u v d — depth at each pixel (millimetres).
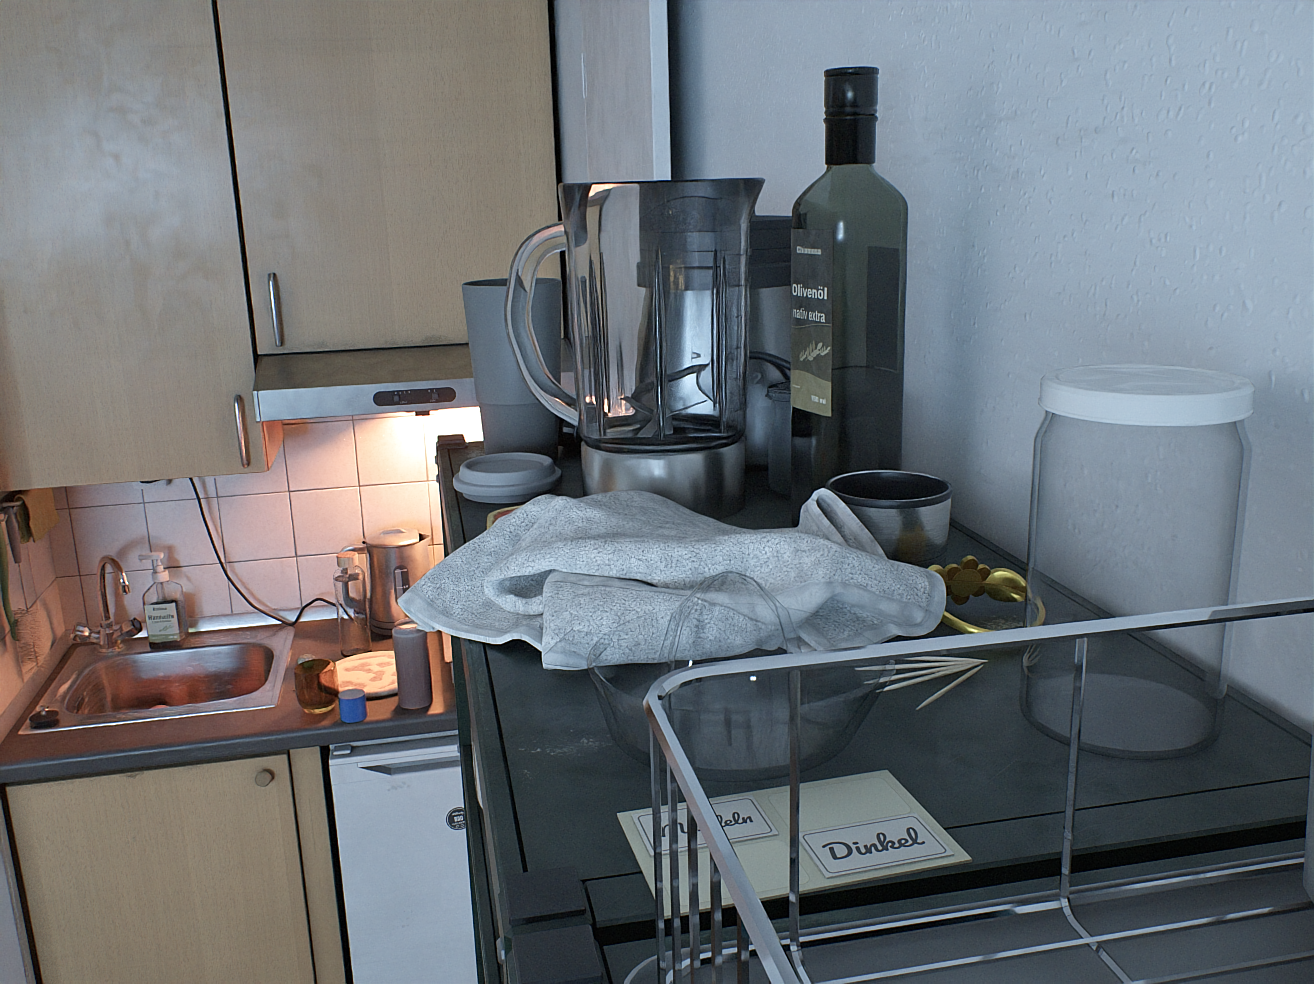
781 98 1185
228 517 2605
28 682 2317
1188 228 587
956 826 450
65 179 2072
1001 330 781
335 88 2124
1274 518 544
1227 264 561
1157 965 365
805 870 422
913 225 903
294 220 2166
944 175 844
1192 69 574
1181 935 379
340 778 2190
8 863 2086
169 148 2094
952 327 851
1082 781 480
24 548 2373
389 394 2141
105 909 2176
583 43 1916
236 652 2558
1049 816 455
